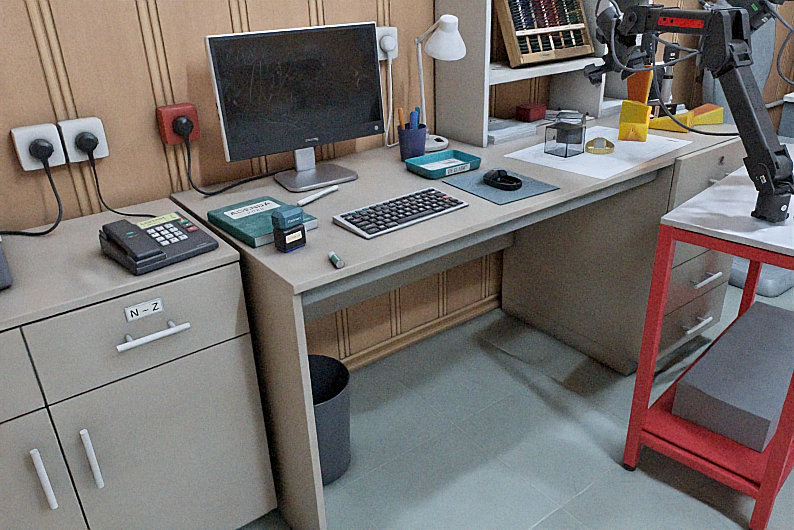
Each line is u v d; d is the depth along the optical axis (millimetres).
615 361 2071
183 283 1170
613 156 1721
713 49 1328
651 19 1461
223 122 1446
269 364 1315
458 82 1855
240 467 1397
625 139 1863
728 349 1733
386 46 1723
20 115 1319
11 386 1044
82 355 1099
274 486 1551
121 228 1193
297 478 1382
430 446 1784
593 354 2142
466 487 1639
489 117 2106
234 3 1508
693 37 2727
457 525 1529
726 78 1335
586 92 2142
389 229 1281
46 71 1321
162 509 1307
